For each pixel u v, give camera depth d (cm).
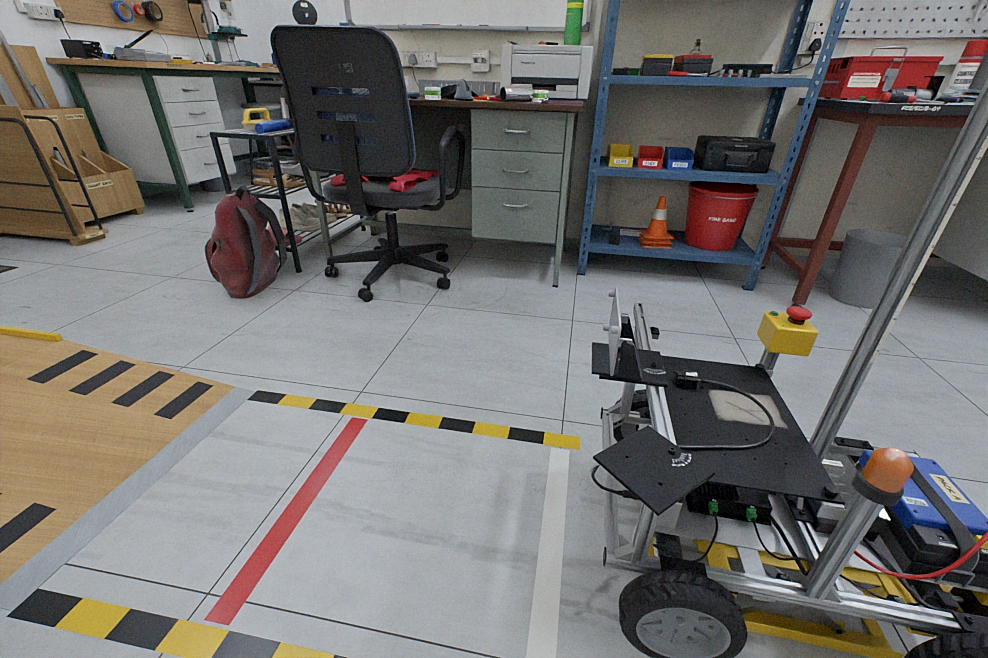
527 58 176.2
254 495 99.5
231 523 93.2
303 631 75.7
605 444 87.9
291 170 225.9
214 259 174.6
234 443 113.2
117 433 111.3
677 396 75.4
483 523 94.5
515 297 192.8
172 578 83.1
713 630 63.7
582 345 159.0
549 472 107.1
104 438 109.4
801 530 72.3
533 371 144.1
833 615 80.3
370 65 141.9
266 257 189.5
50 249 228.6
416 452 111.8
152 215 286.1
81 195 252.8
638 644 66.0
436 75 222.8
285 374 139.4
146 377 128.7
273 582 82.7
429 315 176.2
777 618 78.6
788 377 144.8
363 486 102.2
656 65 177.0
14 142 214.1
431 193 179.7
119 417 115.4
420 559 87.1
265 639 74.5
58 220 234.7
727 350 158.5
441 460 109.6
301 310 177.3
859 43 187.9
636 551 65.1
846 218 219.2
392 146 157.1
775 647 75.4
